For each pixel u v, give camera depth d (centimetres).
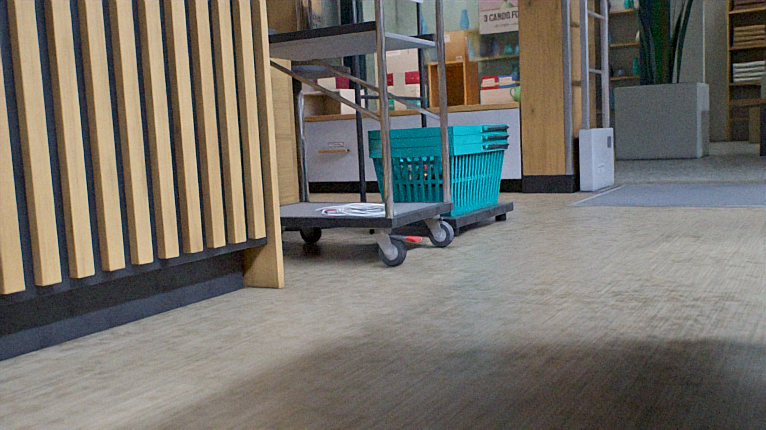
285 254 210.9
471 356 107.0
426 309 136.8
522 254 190.7
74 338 128.1
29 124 111.6
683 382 92.0
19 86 111.3
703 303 130.7
